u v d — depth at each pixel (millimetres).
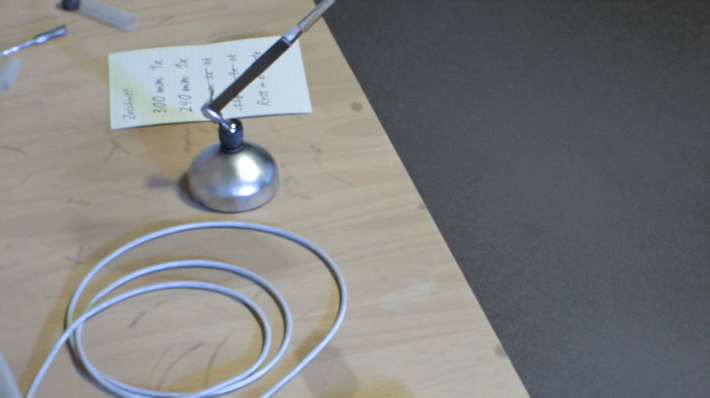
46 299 1193
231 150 1263
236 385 1120
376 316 1177
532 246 2628
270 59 1224
